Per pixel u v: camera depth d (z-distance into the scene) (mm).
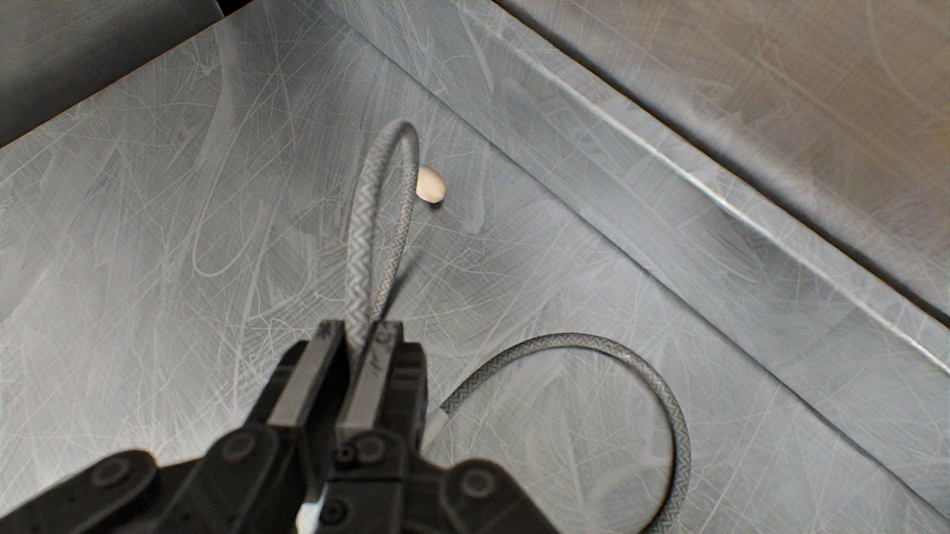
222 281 235
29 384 214
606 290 237
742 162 179
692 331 230
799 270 171
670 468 206
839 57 134
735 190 179
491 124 256
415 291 235
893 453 197
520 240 247
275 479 85
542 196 257
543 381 219
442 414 205
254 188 255
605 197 225
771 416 215
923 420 174
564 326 229
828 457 209
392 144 136
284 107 276
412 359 115
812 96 146
